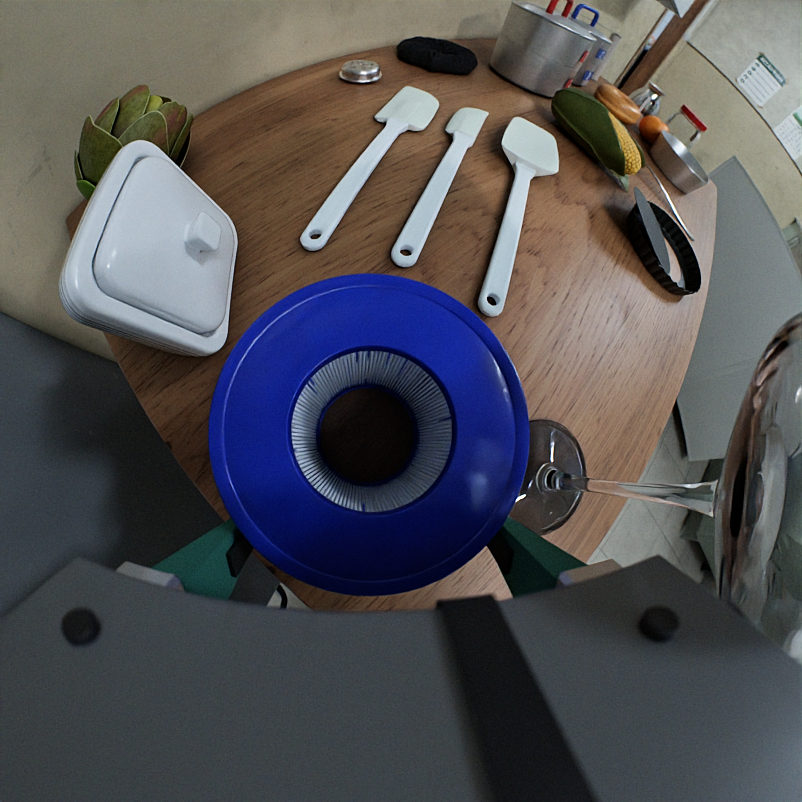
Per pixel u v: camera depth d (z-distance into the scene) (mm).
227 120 204
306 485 83
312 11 163
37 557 91
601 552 911
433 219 190
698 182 245
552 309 196
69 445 190
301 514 81
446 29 272
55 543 114
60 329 248
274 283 176
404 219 196
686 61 670
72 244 69
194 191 119
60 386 218
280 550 78
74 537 136
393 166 206
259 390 86
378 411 169
